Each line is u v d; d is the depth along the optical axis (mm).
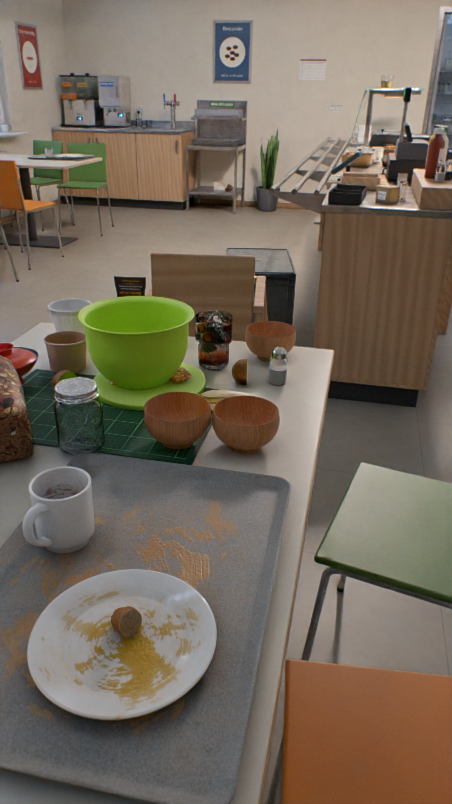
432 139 2598
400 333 2680
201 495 953
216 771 566
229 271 1728
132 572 774
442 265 2513
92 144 6171
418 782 842
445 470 2387
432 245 2487
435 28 6570
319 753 877
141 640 691
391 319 2661
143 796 533
